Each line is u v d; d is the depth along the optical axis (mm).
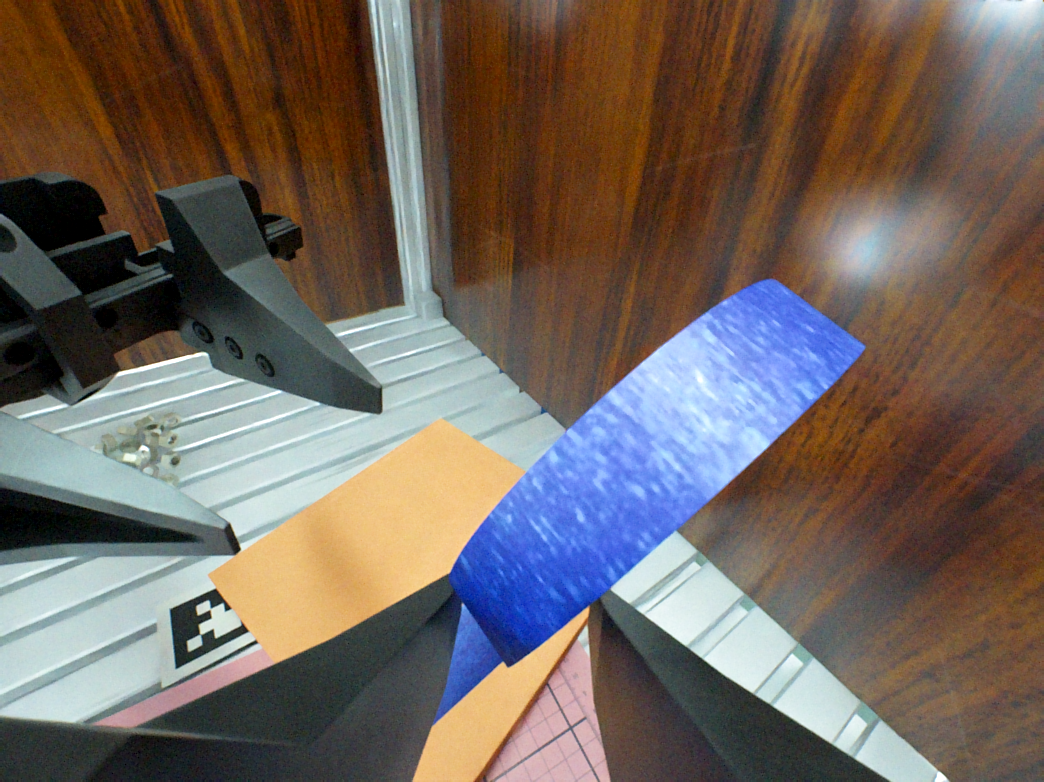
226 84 395
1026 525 178
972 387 178
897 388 199
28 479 78
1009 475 177
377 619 68
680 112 239
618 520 50
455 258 509
